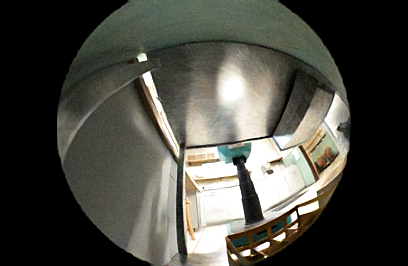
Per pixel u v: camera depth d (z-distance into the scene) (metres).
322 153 1.619
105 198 0.101
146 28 0.061
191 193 1.456
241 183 0.708
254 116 0.505
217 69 0.328
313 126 0.400
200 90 0.386
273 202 1.388
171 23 0.070
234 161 0.886
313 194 0.515
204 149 3.448
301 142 0.524
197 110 0.454
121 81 0.115
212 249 0.341
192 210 1.223
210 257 0.117
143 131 0.350
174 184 0.597
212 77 0.350
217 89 0.387
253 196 0.577
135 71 0.152
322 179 0.699
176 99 0.404
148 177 0.322
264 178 1.893
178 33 0.123
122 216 0.119
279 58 0.275
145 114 0.376
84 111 0.050
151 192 0.308
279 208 1.059
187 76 0.340
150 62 0.213
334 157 0.815
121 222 0.100
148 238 0.144
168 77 0.333
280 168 2.445
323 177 0.736
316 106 0.278
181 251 0.152
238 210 1.465
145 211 0.224
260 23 0.059
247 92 0.402
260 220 0.406
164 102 0.408
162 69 0.308
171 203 0.463
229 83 0.371
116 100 0.205
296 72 0.305
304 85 0.272
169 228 0.318
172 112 0.449
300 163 1.750
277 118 0.529
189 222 0.782
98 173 0.113
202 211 1.548
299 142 0.514
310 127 0.401
